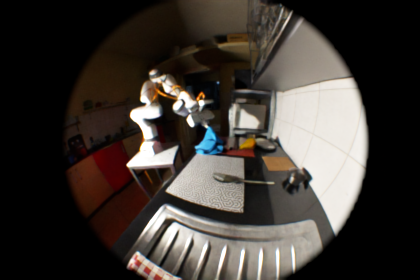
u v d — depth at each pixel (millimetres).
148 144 563
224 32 884
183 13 373
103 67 460
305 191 205
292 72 179
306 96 263
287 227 121
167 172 1531
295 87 312
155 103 517
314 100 215
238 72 724
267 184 287
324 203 115
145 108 476
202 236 144
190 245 118
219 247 117
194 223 173
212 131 565
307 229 87
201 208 221
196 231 156
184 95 521
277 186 267
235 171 376
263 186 282
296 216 140
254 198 241
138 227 123
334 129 130
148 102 488
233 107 767
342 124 94
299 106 337
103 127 841
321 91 161
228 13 426
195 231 156
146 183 1201
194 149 2441
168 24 517
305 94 267
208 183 318
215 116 4169
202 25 689
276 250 80
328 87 120
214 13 436
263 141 683
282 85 348
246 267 62
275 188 261
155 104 512
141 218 153
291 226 118
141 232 114
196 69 1692
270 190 258
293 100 387
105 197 563
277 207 191
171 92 574
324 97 154
